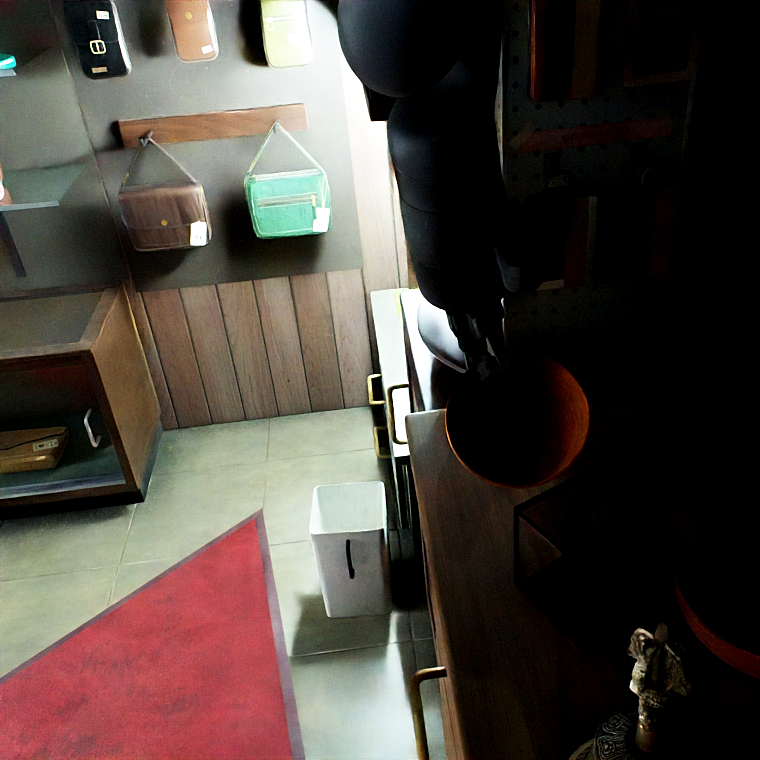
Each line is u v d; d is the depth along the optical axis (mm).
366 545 1606
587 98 871
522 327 1016
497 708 523
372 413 2363
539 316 1009
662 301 1015
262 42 1832
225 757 1472
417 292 1308
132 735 1527
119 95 1864
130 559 1929
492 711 522
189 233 1940
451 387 1063
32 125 1883
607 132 892
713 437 739
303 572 1846
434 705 1531
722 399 789
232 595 1798
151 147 1932
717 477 694
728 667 537
